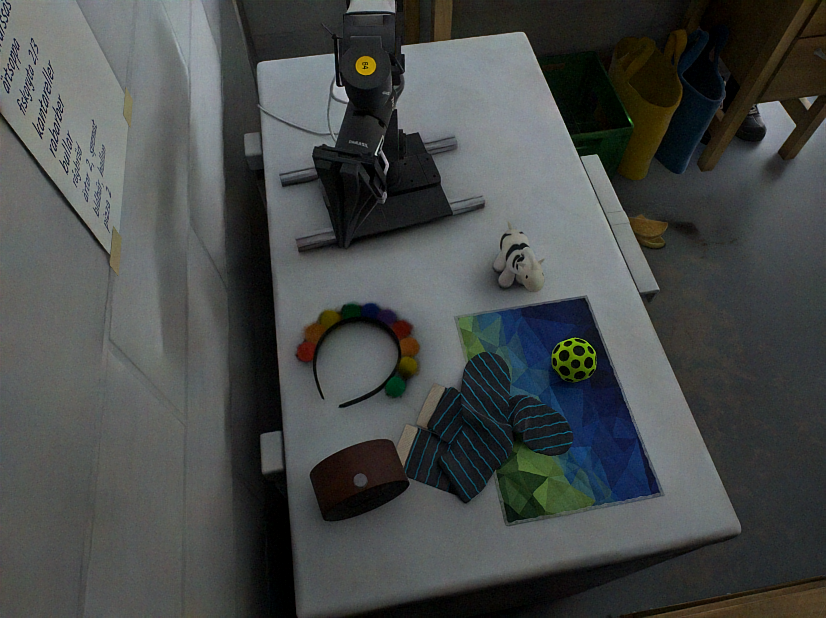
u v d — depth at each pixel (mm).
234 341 982
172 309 684
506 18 2069
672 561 1525
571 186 1043
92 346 470
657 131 1991
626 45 2109
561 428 816
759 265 1988
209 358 810
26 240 399
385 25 759
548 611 1467
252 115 1665
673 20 2204
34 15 454
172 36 889
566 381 856
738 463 1653
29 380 376
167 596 541
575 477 786
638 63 1936
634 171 2150
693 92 1951
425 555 738
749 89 1883
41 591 355
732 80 2277
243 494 882
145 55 736
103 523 443
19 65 420
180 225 771
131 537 486
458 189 1039
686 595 1486
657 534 752
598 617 1460
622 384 854
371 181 746
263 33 1954
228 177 1158
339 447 807
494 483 783
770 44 1768
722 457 1661
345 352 879
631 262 970
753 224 2075
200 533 660
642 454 802
